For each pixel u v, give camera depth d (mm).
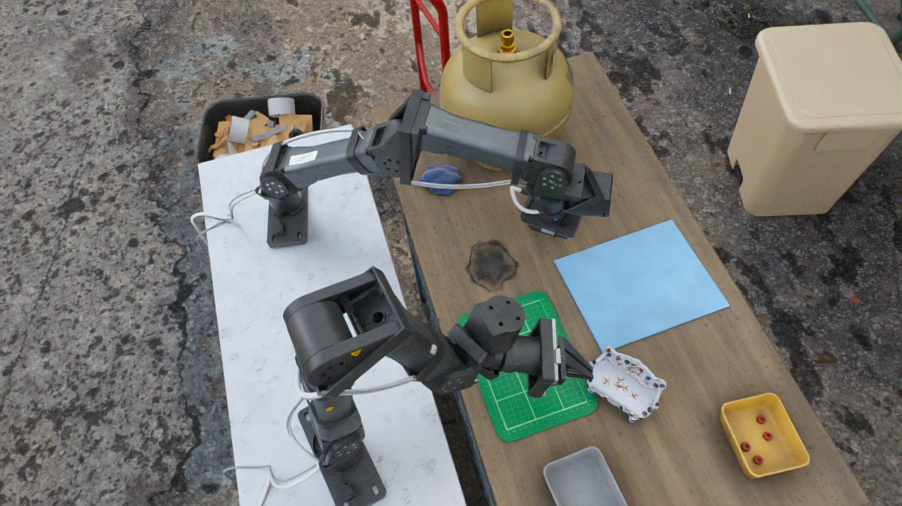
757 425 1050
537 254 1247
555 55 1237
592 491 1011
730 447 1039
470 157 1018
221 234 1276
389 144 1006
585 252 1240
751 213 2389
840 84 1995
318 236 1261
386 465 1023
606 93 1458
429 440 1040
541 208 1100
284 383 1105
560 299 1194
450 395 2010
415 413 1065
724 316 1158
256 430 1065
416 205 1324
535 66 1204
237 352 1141
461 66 1231
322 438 887
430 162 1382
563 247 1252
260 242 1261
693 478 1017
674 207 1286
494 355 932
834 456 1023
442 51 1648
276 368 1120
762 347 1123
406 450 1034
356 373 723
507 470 1039
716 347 1128
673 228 1257
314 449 981
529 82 1191
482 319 899
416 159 1100
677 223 1266
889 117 1921
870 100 1954
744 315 1157
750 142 2307
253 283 1213
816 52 2072
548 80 1202
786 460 1020
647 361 1122
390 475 1015
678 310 1165
